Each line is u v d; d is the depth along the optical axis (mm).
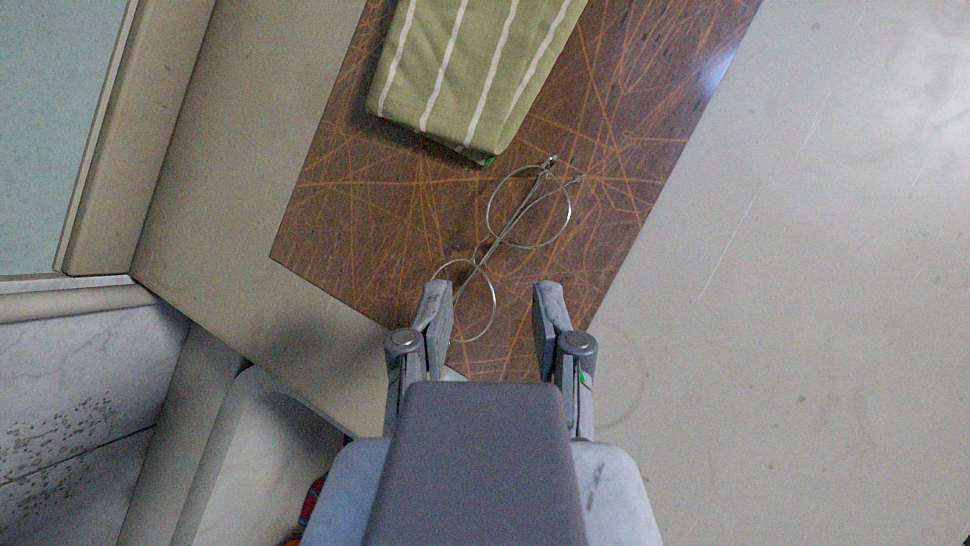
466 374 270
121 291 343
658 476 240
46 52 255
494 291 262
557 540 54
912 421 205
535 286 188
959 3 192
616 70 236
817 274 214
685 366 234
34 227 291
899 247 203
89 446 404
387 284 283
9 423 327
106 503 456
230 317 326
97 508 448
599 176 241
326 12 290
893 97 201
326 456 598
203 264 331
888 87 202
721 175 225
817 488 218
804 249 215
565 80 244
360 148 285
